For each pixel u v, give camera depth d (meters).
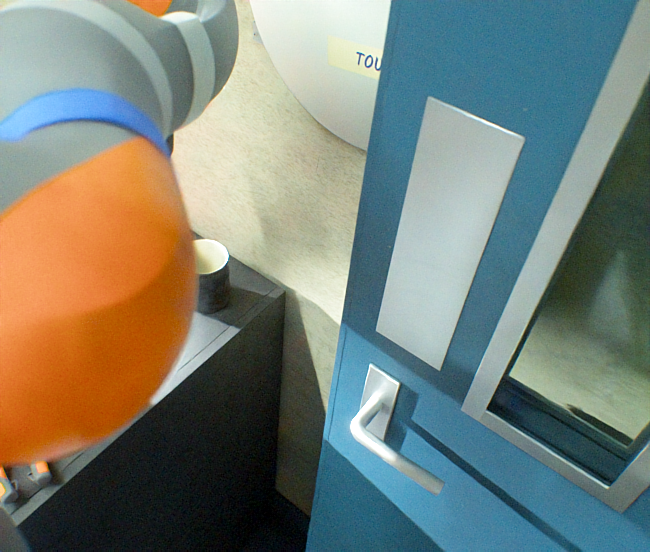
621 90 0.410
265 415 1.297
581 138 0.444
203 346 0.981
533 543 0.764
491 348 0.617
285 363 1.265
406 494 0.892
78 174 0.264
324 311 1.076
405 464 0.731
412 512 0.910
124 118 0.320
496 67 0.458
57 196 0.246
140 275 0.249
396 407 0.785
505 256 0.547
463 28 0.457
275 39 0.776
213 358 0.980
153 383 0.269
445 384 0.699
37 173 0.251
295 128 0.872
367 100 0.739
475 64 0.466
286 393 1.335
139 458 0.945
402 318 0.679
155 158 0.315
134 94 0.360
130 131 0.317
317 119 0.807
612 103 0.418
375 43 0.690
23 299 0.220
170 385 0.928
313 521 1.166
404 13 0.479
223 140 0.987
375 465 0.902
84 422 0.249
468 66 0.471
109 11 0.407
